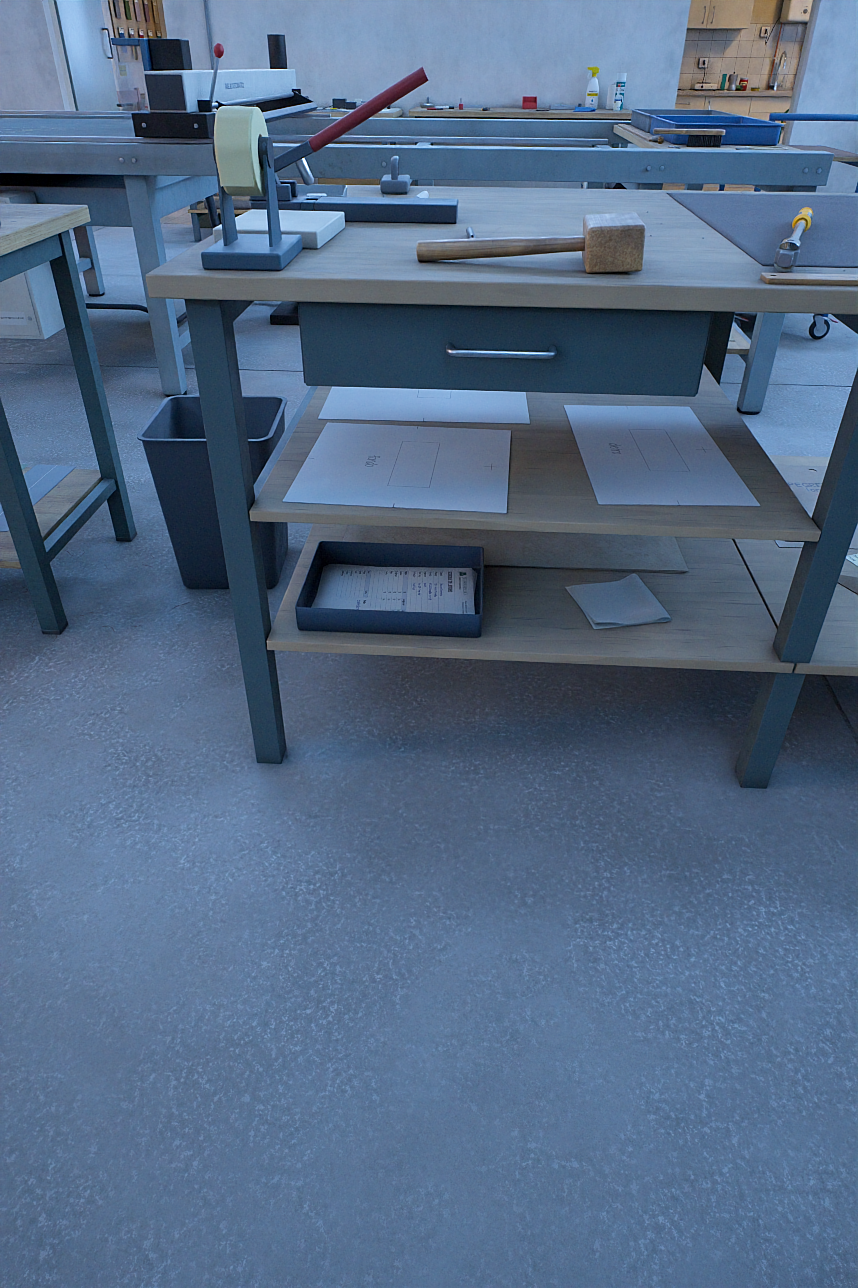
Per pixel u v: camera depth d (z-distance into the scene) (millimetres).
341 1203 997
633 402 1727
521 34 5965
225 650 1932
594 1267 945
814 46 5895
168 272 1083
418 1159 1037
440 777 1593
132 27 8417
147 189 2945
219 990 1224
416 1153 1043
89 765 1613
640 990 1229
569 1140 1057
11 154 2880
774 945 1294
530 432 1582
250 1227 975
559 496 1348
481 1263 948
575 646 1434
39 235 1735
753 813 1522
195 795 1549
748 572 1650
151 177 2975
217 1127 1067
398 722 1725
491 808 1528
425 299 1068
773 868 1418
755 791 1568
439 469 1431
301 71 6180
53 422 3142
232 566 1363
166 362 3299
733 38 9049
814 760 1640
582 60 6029
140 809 1519
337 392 1761
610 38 5944
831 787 1579
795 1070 1133
